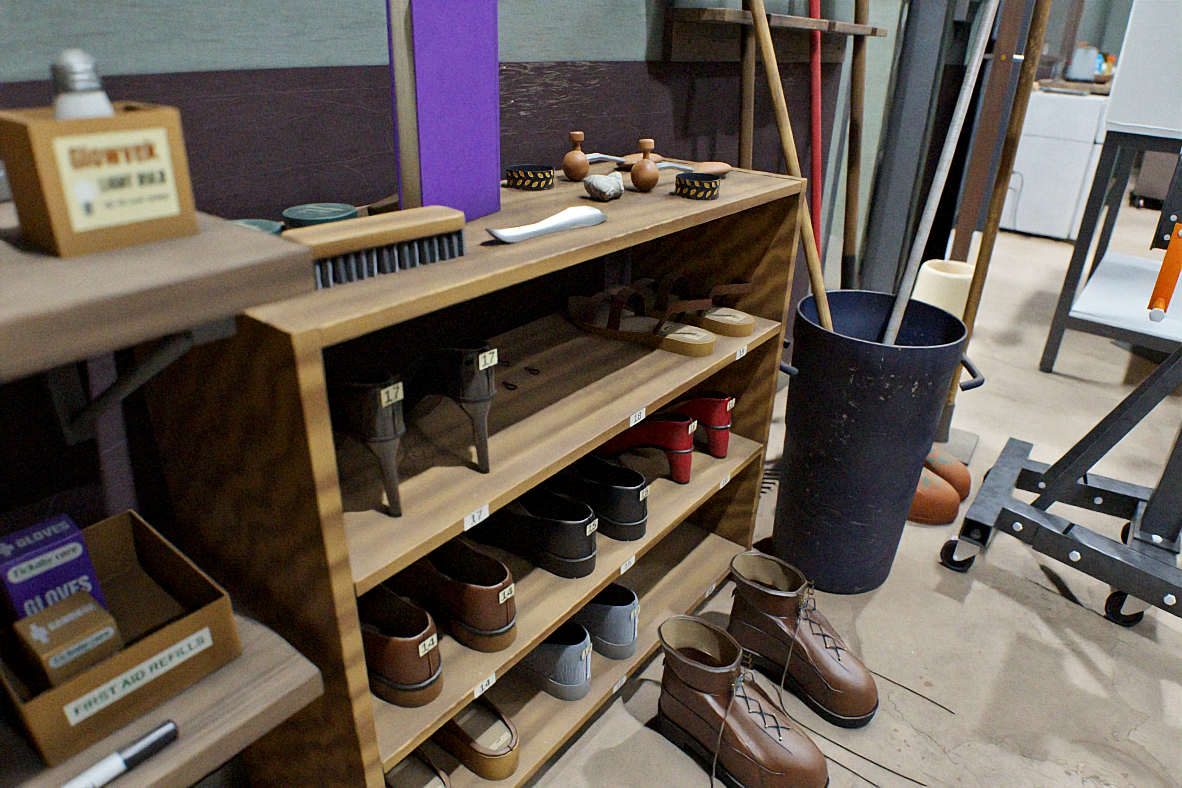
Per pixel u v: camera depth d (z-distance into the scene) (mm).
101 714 574
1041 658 1362
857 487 1392
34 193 405
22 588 614
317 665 714
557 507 1080
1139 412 1400
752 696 1111
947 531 1725
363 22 876
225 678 645
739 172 1233
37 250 423
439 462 838
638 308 1242
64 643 562
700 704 1105
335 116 881
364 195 947
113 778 549
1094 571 1439
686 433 1214
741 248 1284
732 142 1672
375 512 748
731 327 1208
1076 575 1585
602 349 1150
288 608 711
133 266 398
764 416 1367
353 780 764
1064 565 1616
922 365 1263
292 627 721
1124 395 2446
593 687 1161
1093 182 2317
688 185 1002
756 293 1295
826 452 1388
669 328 1178
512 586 881
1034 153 4342
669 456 1239
